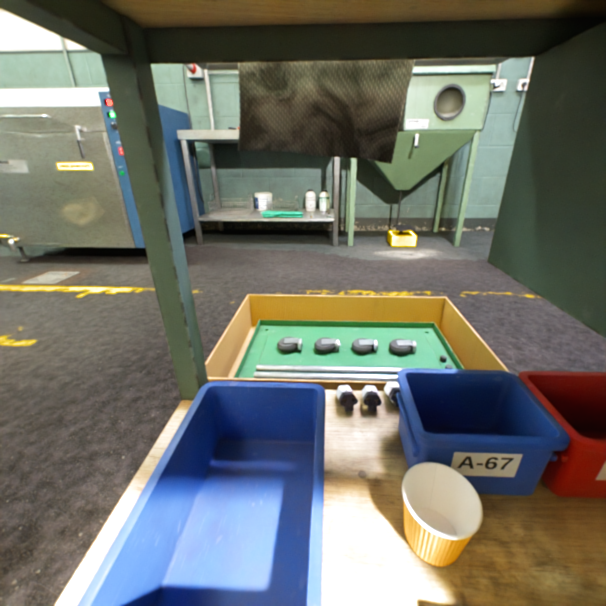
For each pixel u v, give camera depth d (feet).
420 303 4.000
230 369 3.332
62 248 8.082
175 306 1.759
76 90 5.988
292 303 4.075
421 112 6.898
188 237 9.213
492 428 1.798
